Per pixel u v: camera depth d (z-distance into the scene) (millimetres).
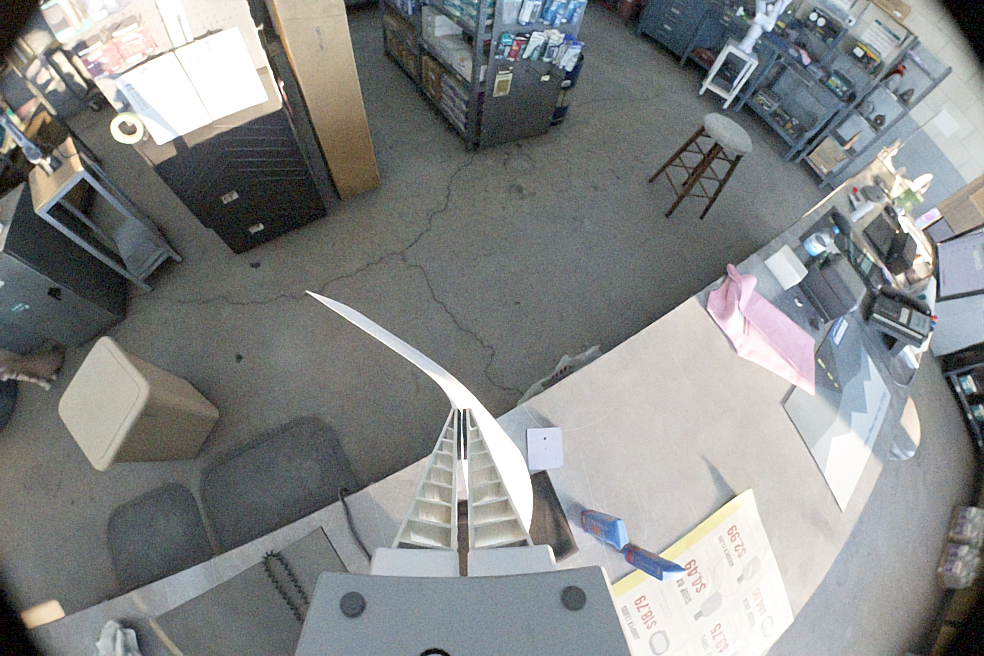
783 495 515
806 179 2801
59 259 982
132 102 670
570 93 2116
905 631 1096
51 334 1080
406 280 1708
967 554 1136
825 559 465
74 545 914
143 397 845
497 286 1755
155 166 924
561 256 1878
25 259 774
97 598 849
